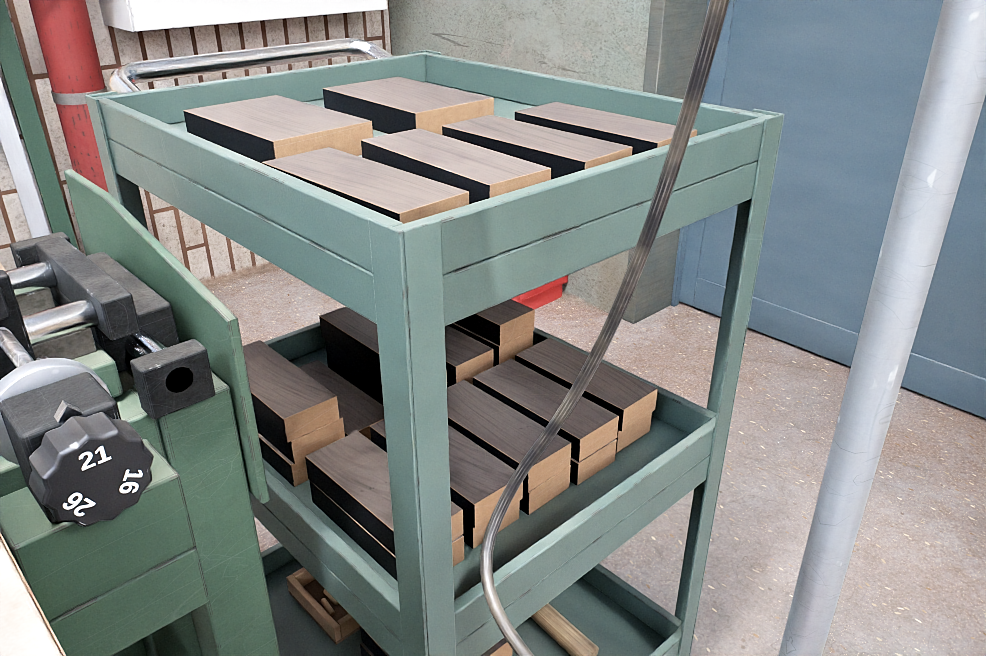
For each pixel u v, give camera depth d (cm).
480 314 93.5
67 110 180.7
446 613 58.1
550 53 202.9
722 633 120.8
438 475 51.8
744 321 76.6
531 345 96.7
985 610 124.9
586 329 209.6
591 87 80.4
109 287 50.7
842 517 35.2
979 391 169.8
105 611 37.7
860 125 170.6
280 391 78.3
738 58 186.3
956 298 167.6
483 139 64.4
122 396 52.7
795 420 171.9
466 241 46.4
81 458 31.8
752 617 123.6
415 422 48.4
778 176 188.6
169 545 38.9
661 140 63.1
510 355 94.4
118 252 64.0
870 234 176.8
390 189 51.7
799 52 175.2
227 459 56.0
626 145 61.7
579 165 58.1
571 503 76.0
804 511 145.6
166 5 181.5
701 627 121.8
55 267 55.1
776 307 200.0
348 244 47.3
